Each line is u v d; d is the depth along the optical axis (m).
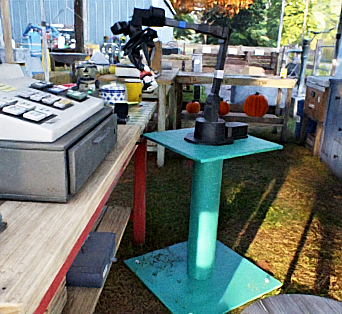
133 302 1.533
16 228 0.564
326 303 0.672
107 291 1.587
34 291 0.437
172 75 3.474
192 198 1.615
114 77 3.032
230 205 2.527
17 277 0.449
